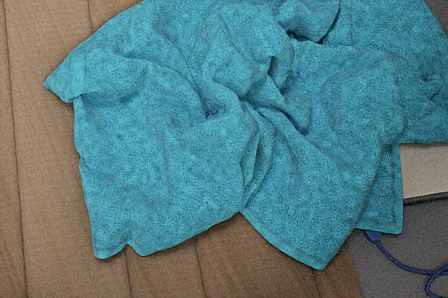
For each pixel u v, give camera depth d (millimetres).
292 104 619
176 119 625
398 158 621
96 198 577
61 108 651
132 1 712
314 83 666
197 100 624
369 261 592
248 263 585
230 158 567
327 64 652
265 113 637
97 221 569
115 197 577
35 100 654
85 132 612
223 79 607
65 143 633
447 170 621
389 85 609
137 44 646
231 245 592
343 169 571
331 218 577
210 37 619
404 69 623
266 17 610
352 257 593
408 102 626
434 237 604
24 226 595
